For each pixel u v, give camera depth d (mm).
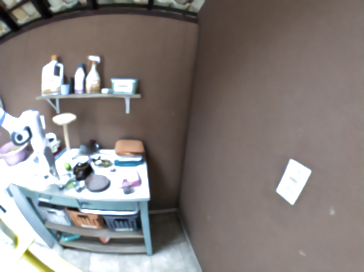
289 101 336
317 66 227
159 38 928
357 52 99
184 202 1296
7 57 441
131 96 854
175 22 910
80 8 694
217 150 750
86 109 942
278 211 340
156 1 848
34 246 478
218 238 656
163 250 1020
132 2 875
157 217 1426
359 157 129
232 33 574
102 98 957
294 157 318
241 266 422
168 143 1236
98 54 836
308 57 247
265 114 434
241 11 475
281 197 341
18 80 605
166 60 1004
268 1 314
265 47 397
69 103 879
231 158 624
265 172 423
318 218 201
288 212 302
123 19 792
